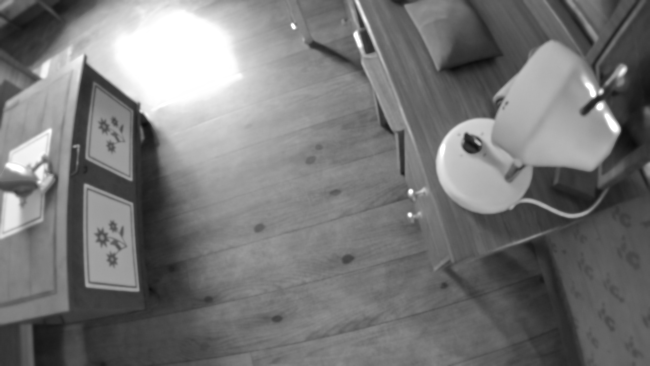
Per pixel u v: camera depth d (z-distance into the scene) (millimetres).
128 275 1307
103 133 1374
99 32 2193
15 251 1055
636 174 566
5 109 1339
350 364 1250
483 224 606
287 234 1450
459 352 1187
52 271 989
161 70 1892
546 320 1151
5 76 1476
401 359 1221
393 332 1257
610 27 479
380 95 1060
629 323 709
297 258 1412
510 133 355
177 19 2012
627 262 689
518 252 1249
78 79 1248
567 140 323
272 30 1804
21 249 1050
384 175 1444
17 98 1341
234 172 1584
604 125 306
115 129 1467
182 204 1591
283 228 1461
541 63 317
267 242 1456
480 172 596
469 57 678
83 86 1289
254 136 1620
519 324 1170
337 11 1759
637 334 679
